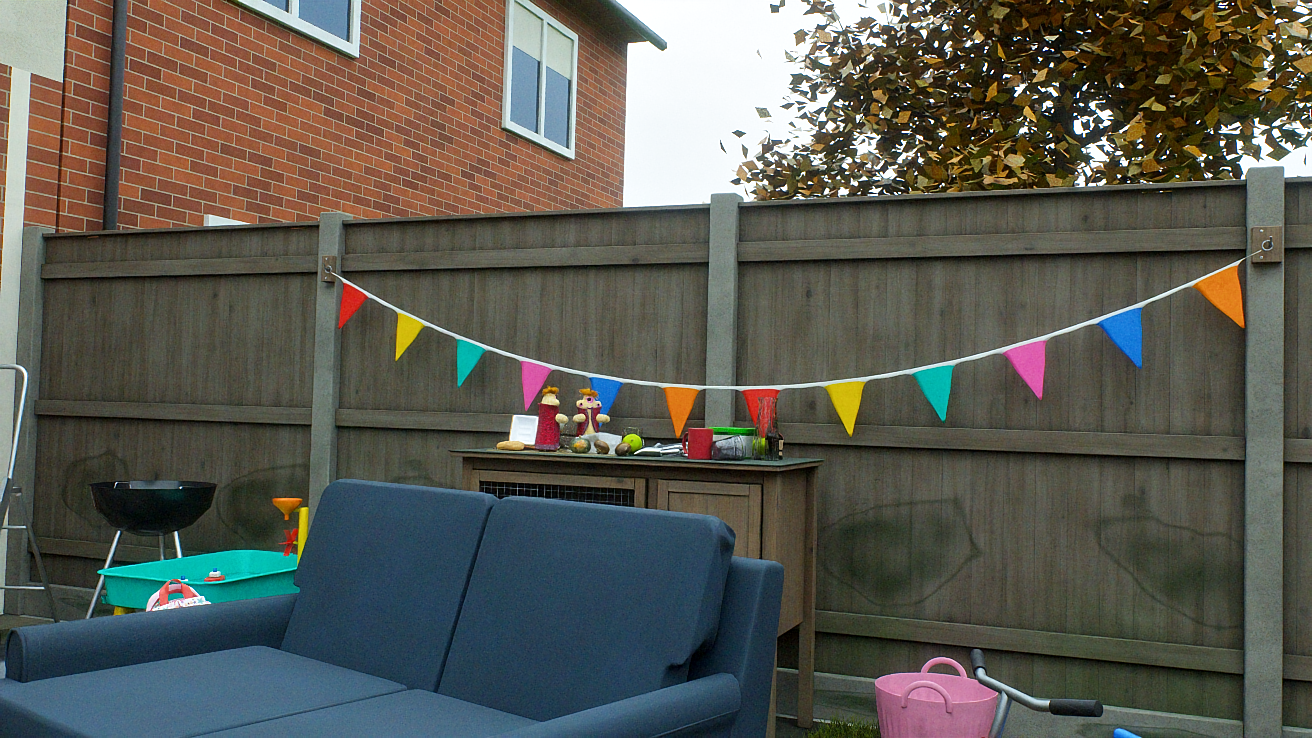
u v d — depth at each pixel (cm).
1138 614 359.5
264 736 203.8
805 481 385.0
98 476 528.1
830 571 397.1
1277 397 343.4
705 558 222.1
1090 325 369.1
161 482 477.8
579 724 186.8
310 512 475.6
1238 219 354.4
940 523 383.9
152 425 517.3
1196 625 353.3
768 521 343.2
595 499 418.4
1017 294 378.0
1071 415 369.8
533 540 250.4
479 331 455.0
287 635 290.1
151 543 513.9
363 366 475.3
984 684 219.6
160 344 517.7
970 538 380.0
